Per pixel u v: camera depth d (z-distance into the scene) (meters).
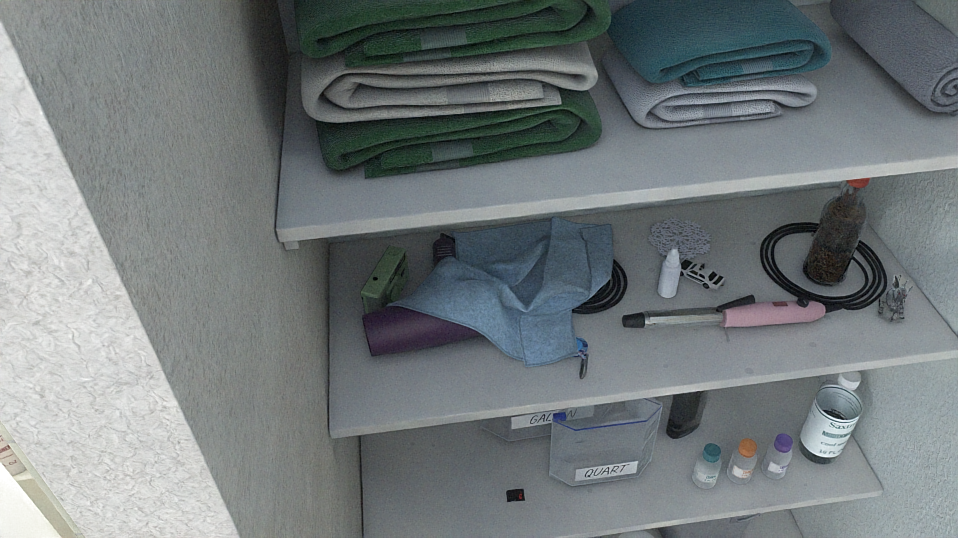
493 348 1.190
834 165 0.898
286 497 0.750
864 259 1.307
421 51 0.817
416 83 0.850
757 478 1.445
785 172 0.891
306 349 0.986
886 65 0.989
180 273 0.494
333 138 0.893
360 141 0.875
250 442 0.629
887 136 0.936
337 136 0.892
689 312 1.155
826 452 1.429
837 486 1.428
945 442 1.239
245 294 0.673
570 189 0.881
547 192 0.878
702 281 1.264
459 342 1.201
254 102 0.821
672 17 0.948
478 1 0.788
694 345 1.182
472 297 1.155
